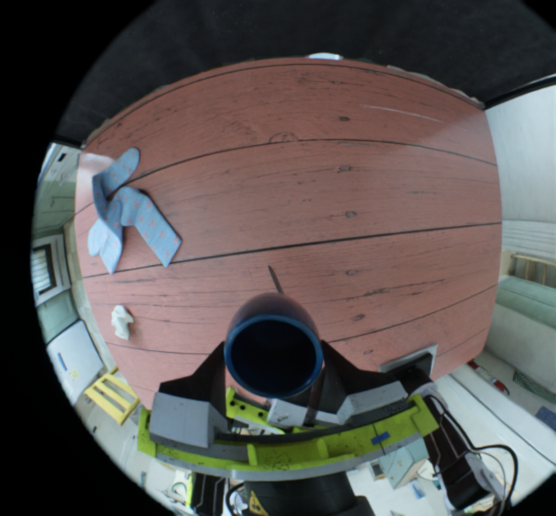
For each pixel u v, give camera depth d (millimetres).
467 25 119
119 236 206
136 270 248
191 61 171
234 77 243
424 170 369
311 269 342
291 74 271
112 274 222
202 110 242
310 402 188
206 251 291
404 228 375
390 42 226
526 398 586
